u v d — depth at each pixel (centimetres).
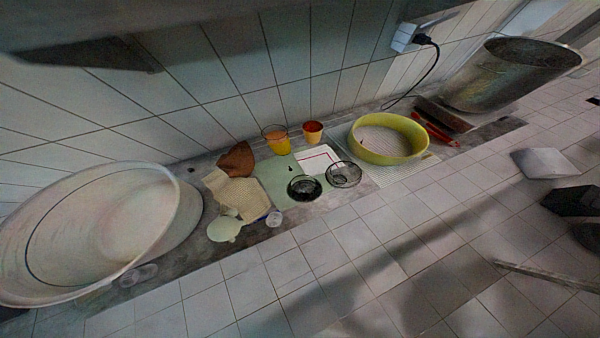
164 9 9.3
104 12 8.5
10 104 28.0
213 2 9.8
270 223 44.4
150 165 42.3
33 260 34.3
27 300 27.5
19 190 44.5
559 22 58.8
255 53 36.4
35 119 31.4
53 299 27.4
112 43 22.5
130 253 43.3
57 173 44.4
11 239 34.0
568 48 46.8
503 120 64.4
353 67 52.4
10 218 35.1
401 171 56.0
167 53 30.2
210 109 45.2
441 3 35.0
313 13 33.8
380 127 67.2
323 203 50.3
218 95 42.3
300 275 108.9
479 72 49.6
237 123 54.6
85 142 39.6
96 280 32.4
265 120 59.0
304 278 107.9
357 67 53.1
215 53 33.3
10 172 38.9
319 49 41.8
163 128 44.8
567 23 62.1
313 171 55.9
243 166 57.9
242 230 46.4
